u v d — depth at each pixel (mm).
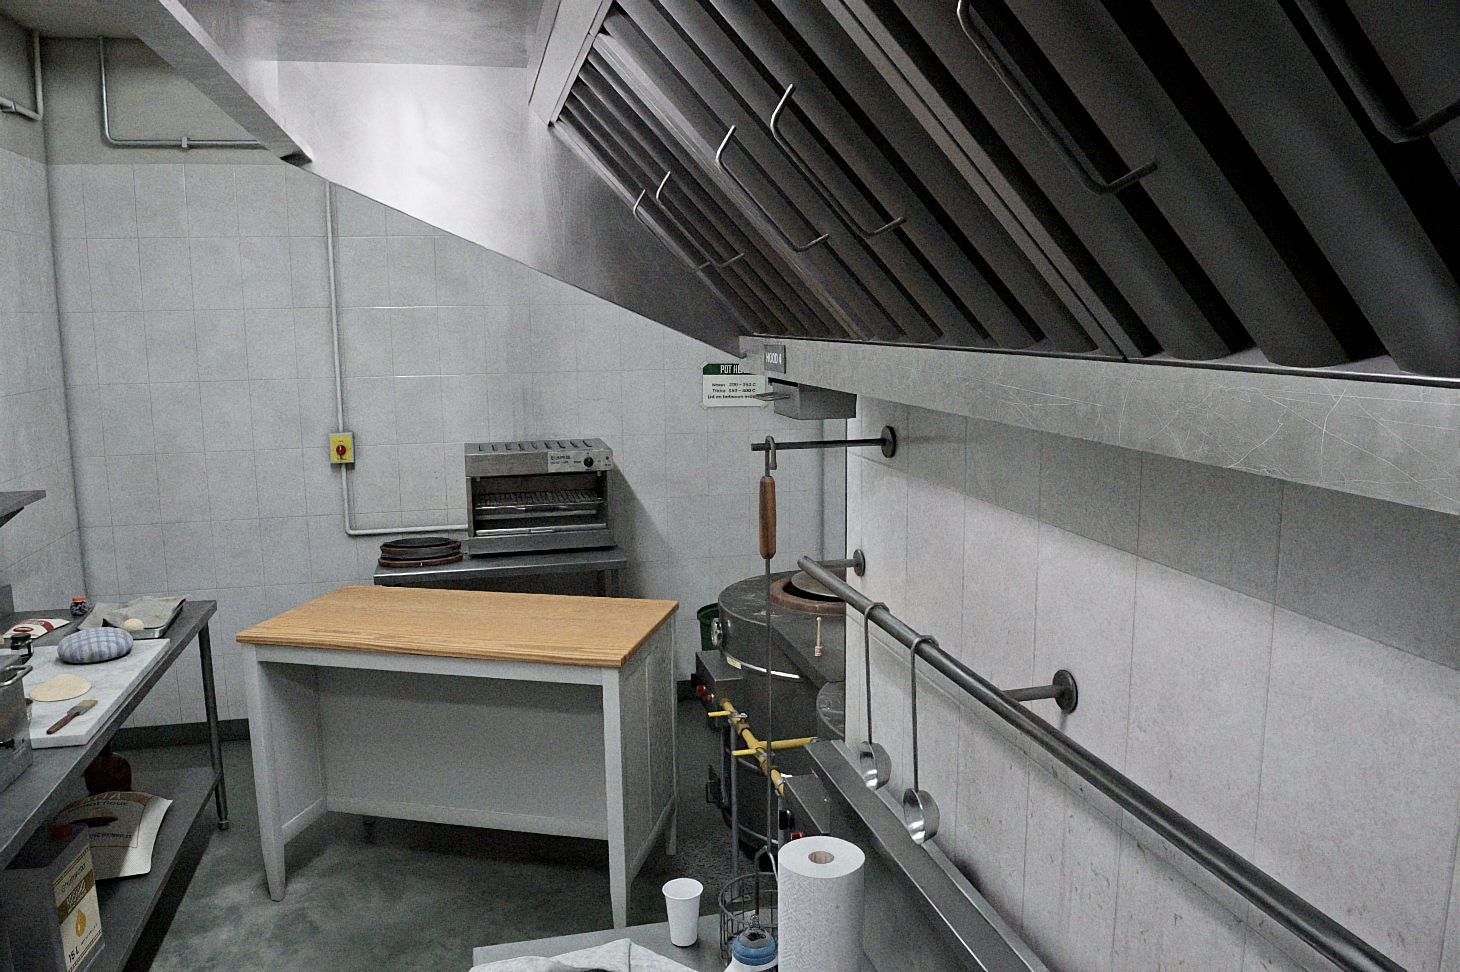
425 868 3611
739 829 3548
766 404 5099
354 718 3565
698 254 1640
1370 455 550
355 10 1339
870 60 710
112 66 4203
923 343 1106
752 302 1586
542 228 1725
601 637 3192
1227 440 658
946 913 1384
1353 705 819
